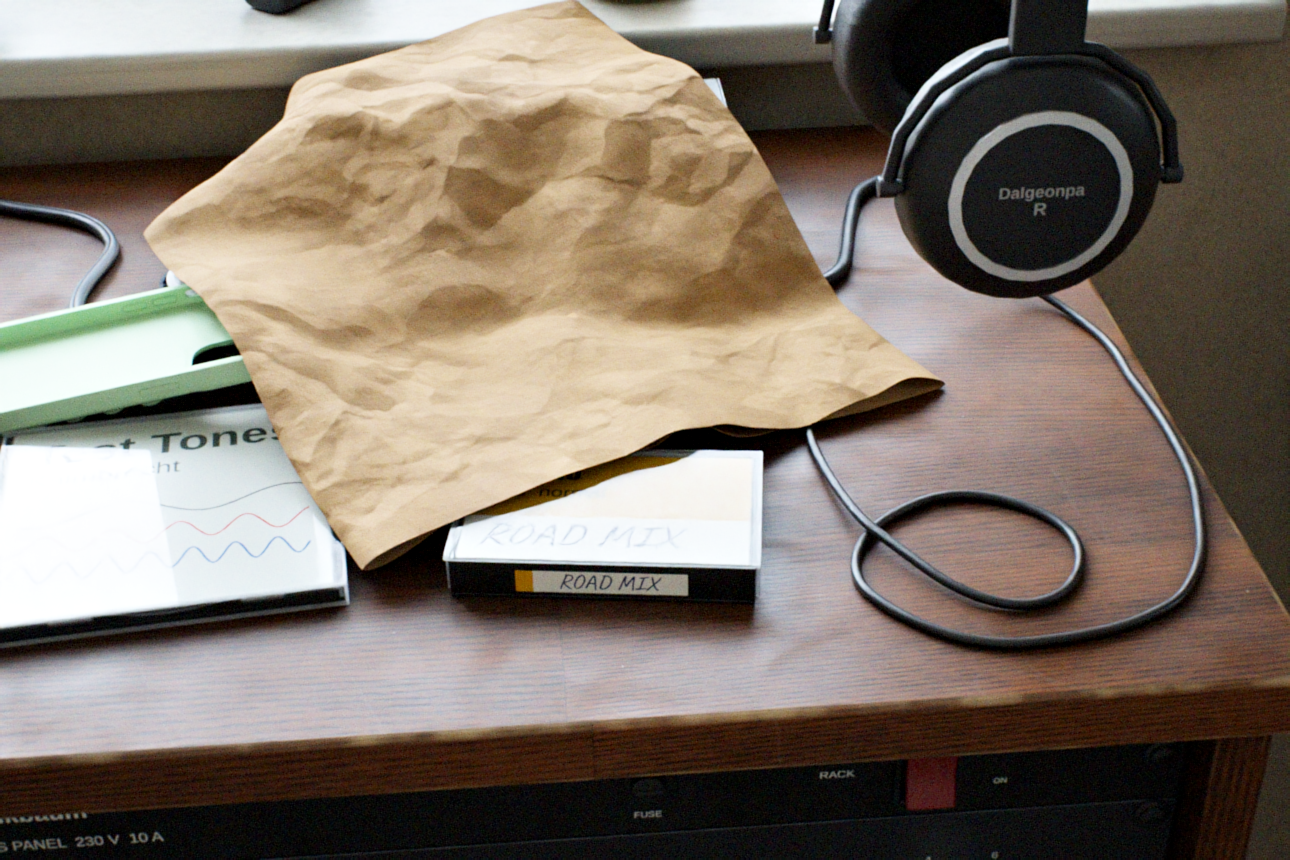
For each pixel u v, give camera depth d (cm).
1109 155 59.6
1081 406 73.3
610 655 60.9
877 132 96.5
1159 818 64.7
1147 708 59.3
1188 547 65.3
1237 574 63.9
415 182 80.8
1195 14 94.8
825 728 58.7
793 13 94.9
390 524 64.5
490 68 86.4
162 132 98.1
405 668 60.5
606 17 94.9
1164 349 110.2
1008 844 65.3
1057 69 58.7
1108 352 76.9
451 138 81.8
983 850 65.4
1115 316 108.7
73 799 58.0
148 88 92.8
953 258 61.6
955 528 66.5
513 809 62.6
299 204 80.4
